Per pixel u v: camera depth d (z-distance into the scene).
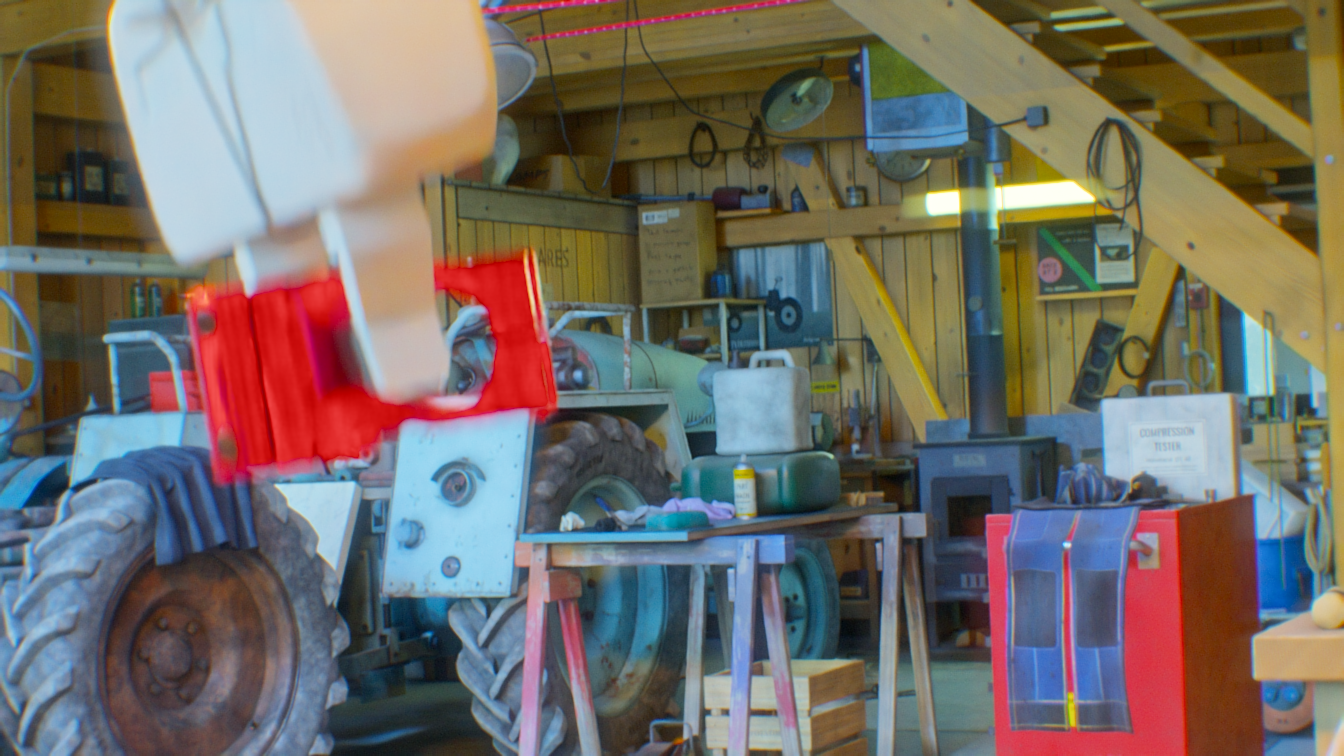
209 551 6.108
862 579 11.375
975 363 10.802
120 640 5.862
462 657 6.800
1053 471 10.820
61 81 10.256
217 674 6.161
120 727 5.852
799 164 11.664
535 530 6.706
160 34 0.575
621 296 11.576
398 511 6.822
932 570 10.628
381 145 0.469
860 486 11.034
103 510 5.726
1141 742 5.147
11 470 8.043
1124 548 5.062
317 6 0.466
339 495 7.029
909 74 9.318
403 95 0.471
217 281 10.810
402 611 7.277
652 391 7.362
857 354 11.658
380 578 6.989
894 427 11.566
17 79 9.947
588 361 8.122
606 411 7.630
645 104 12.218
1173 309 10.878
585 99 11.442
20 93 9.961
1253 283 7.509
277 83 0.496
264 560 6.170
